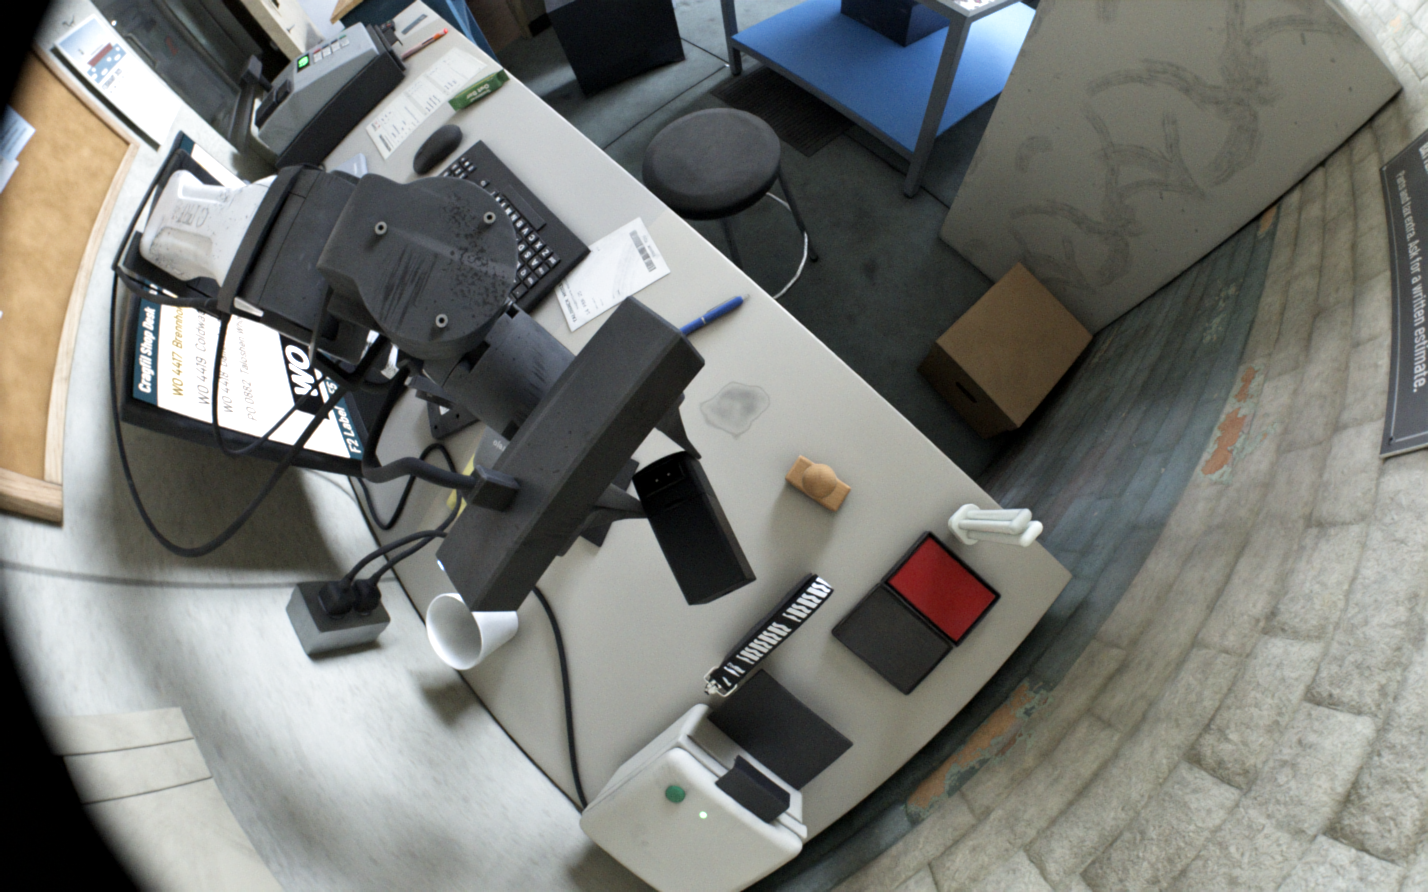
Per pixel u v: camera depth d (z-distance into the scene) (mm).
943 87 1127
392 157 624
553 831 305
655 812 271
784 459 486
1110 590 433
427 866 158
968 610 430
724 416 498
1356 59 278
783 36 1615
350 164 595
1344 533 186
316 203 122
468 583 124
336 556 355
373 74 617
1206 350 599
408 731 272
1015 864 212
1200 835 125
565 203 576
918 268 1571
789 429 495
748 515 469
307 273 122
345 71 556
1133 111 732
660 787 279
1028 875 193
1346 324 292
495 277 132
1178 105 640
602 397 143
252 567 223
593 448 140
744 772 293
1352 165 362
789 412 500
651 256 549
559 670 414
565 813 342
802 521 469
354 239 98
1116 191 916
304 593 245
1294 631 181
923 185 1673
